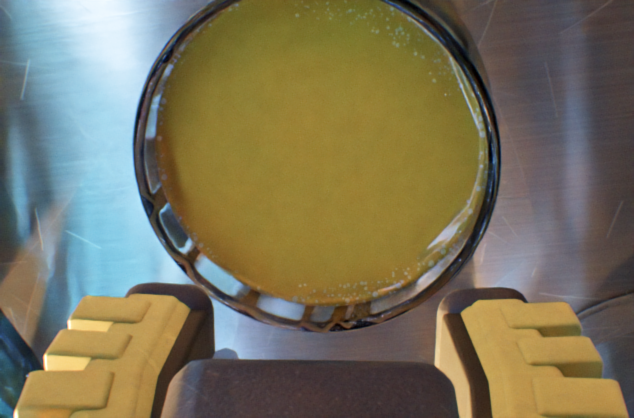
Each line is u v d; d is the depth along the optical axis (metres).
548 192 0.392
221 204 0.290
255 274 0.294
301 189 0.286
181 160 0.287
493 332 0.177
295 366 0.098
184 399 0.093
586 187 0.390
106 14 0.391
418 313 0.411
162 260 0.416
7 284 0.426
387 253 0.289
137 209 0.411
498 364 0.170
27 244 0.420
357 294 0.293
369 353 0.417
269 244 0.291
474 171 0.280
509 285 0.403
